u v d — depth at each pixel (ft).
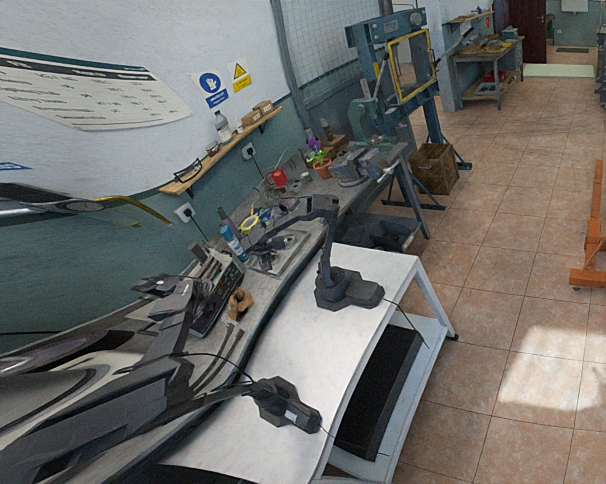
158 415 1.323
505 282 6.940
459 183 9.831
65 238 2.622
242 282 3.410
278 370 2.754
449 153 9.119
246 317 2.990
